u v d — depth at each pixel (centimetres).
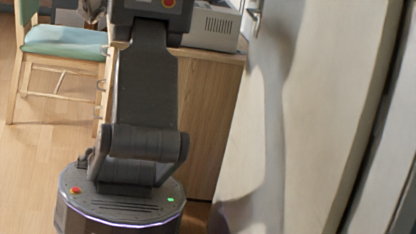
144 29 198.8
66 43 313.3
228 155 235.0
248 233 198.1
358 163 126.3
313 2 150.3
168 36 200.1
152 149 188.6
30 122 337.7
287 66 171.9
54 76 400.9
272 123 183.7
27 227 252.2
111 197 230.4
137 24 199.3
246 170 208.5
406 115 104.6
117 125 190.2
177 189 239.1
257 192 193.3
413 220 107.2
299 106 160.3
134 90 193.7
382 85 115.7
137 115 191.4
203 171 267.9
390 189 110.0
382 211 112.8
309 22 153.7
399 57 109.5
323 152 140.9
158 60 196.9
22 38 306.4
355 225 125.5
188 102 251.3
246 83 216.6
